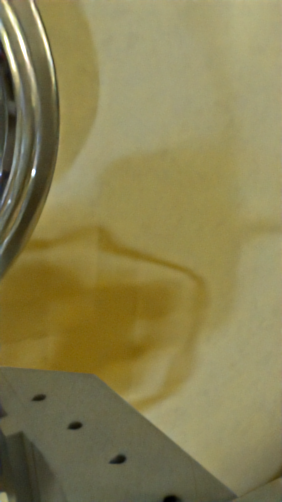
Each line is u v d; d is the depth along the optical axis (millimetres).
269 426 280
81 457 77
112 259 213
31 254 198
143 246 217
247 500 55
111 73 191
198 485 70
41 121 94
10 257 99
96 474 74
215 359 251
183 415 252
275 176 236
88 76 188
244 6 207
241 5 206
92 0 182
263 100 222
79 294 210
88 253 207
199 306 238
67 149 192
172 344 238
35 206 98
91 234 205
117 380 230
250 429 275
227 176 225
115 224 209
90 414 86
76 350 216
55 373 98
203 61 206
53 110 95
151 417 244
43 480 81
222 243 234
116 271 215
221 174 224
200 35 202
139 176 208
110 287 215
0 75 92
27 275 199
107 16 185
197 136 214
